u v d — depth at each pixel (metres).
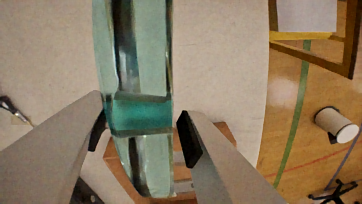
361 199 2.346
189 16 0.270
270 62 1.084
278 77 1.138
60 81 0.305
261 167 1.558
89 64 0.295
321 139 1.460
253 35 0.291
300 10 0.704
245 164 0.055
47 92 0.313
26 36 0.258
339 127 1.092
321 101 1.258
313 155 1.558
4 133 0.350
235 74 0.324
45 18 0.248
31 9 0.237
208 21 0.276
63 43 0.273
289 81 1.157
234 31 0.286
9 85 0.297
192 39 0.289
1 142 0.362
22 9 0.234
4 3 0.226
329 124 1.173
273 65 1.095
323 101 1.259
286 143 1.435
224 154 0.058
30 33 0.256
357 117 1.380
